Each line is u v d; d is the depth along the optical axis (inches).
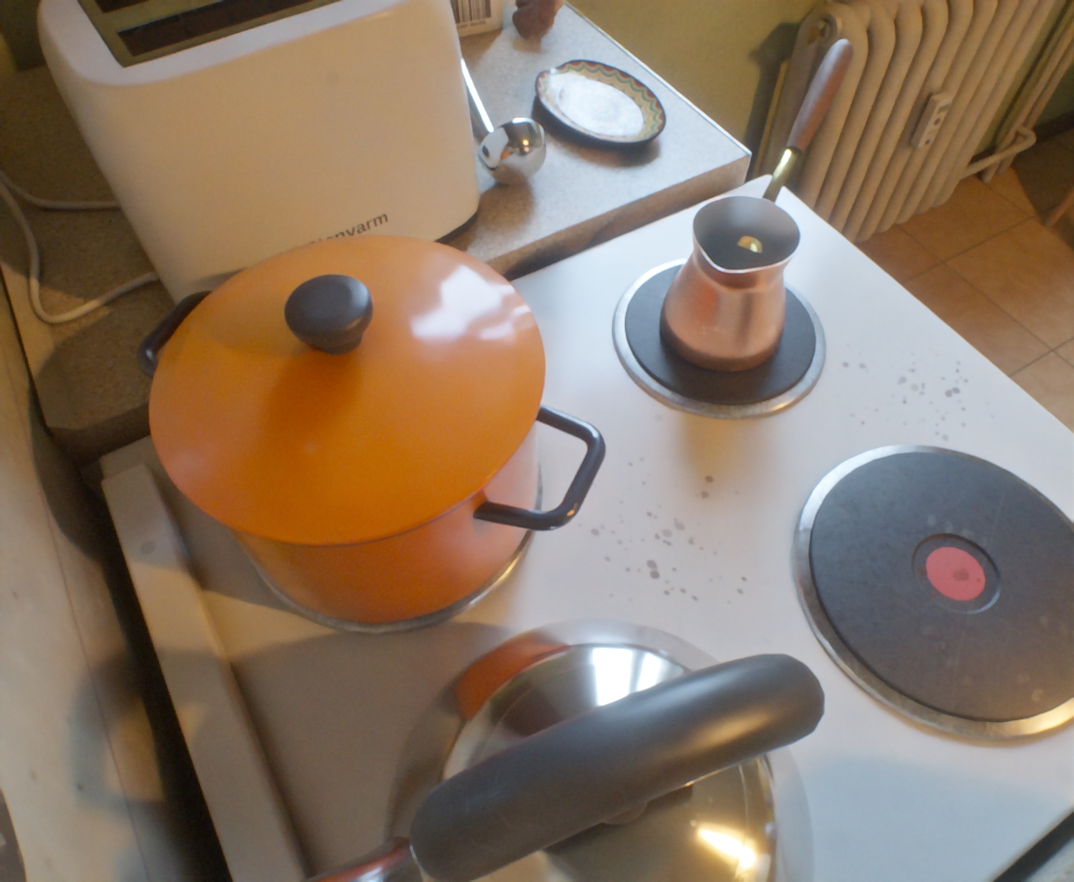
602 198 24.44
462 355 14.40
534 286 23.25
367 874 10.42
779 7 47.61
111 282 22.32
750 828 10.50
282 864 13.91
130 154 16.13
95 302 21.55
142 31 16.56
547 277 23.46
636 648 12.09
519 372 14.66
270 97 16.59
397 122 18.81
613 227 24.81
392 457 13.30
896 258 71.80
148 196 17.00
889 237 73.40
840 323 22.50
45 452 18.17
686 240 24.42
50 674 12.78
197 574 18.01
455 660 16.92
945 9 46.37
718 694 7.66
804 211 25.24
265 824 14.28
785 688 8.05
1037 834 15.02
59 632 13.96
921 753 15.86
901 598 17.43
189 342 14.94
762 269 18.18
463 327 14.79
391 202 20.43
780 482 19.49
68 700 12.95
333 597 15.65
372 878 10.39
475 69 28.52
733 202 19.75
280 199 18.44
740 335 19.96
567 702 10.94
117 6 17.77
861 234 62.64
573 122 26.20
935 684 16.34
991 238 73.51
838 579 17.68
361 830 15.02
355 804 15.28
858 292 23.21
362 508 13.03
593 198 24.44
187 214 17.54
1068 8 65.60
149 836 13.34
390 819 12.44
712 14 45.20
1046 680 16.39
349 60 17.04
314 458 13.20
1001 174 78.59
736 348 20.24
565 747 7.30
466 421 13.82
